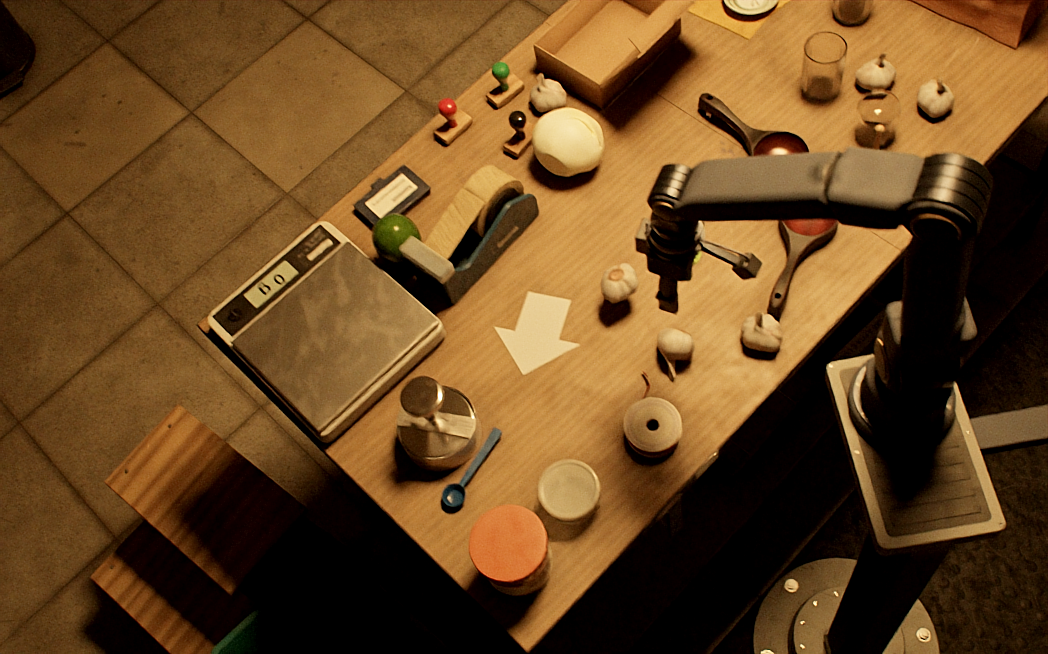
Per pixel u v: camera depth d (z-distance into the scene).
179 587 2.285
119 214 3.061
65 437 2.749
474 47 3.163
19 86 3.353
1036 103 1.735
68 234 3.053
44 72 3.366
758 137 1.740
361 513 2.540
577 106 1.863
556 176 1.801
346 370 1.626
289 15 3.330
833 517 2.379
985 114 1.739
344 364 1.632
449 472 1.583
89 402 2.787
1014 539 2.301
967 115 1.743
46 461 2.724
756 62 1.852
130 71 3.315
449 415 1.542
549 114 1.748
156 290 2.921
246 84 3.223
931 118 1.750
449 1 3.263
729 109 1.770
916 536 1.352
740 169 1.151
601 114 1.848
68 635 2.503
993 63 1.782
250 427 2.687
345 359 1.635
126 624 2.495
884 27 1.848
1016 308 2.545
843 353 2.258
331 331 1.662
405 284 1.744
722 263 1.680
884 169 1.049
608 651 2.092
